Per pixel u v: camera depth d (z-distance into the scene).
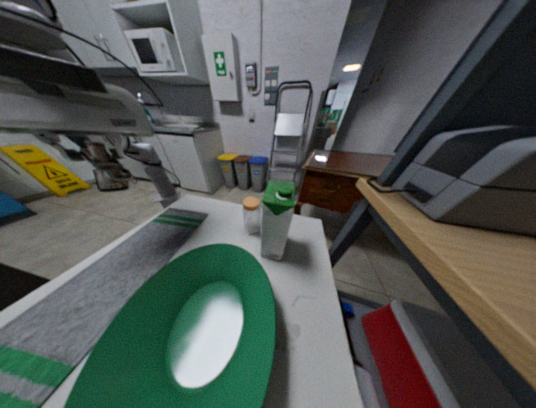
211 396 0.157
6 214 1.339
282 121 1.518
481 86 0.206
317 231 0.394
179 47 1.128
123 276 0.277
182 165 1.710
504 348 0.118
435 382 0.355
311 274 0.286
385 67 2.247
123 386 0.150
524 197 0.170
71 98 0.209
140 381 0.159
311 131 1.543
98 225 1.362
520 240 0.189
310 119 1.478
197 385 0.170
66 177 1.816
